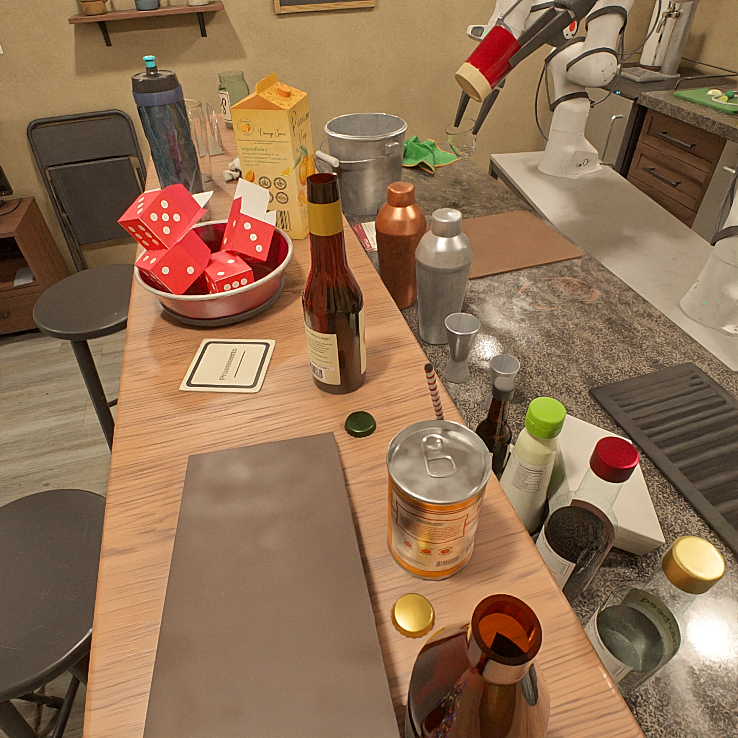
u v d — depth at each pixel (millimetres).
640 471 609
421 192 1333
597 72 1442
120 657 357
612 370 797
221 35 2159
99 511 810
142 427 525
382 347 611
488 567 401
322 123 2517
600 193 1598
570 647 354
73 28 1997
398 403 540
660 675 473
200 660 305
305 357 601
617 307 923
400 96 2535
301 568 359
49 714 1239
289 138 713
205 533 392
